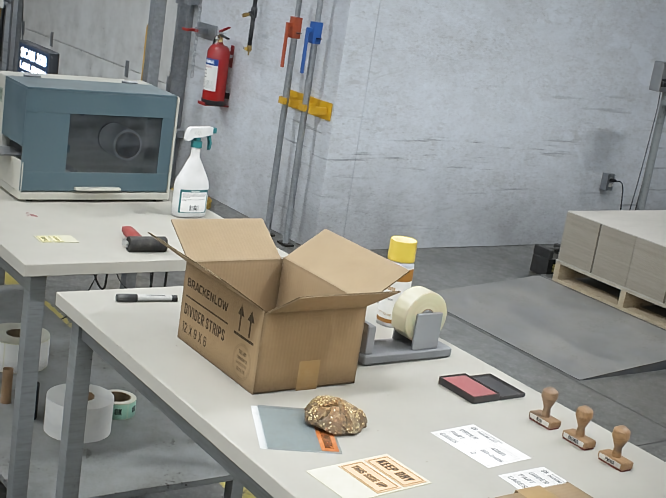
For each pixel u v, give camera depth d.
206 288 2.233
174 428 3.482
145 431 3.431
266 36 6.919
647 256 5.912
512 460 1.993
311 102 6.528
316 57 6.490
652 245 5.884
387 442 1.988
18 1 10.031
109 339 2.283
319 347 2.157
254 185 7.076
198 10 7.339
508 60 6.990
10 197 3.249
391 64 6.492
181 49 7.682
